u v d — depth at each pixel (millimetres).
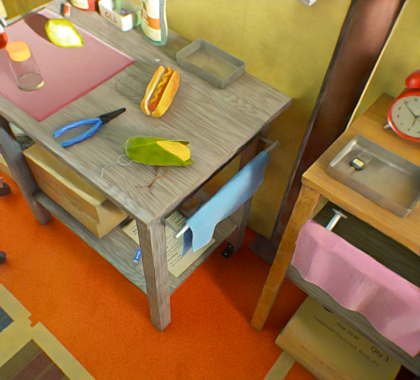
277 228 1573
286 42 1056
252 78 1104
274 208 1525
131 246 1426
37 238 1657
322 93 1113
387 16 856
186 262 1390
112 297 1526
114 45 1159
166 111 1016
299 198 869
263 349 1441
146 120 994
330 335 1299
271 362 1418
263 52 1122
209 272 1600
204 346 1438
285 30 1038
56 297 1519
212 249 1433
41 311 1488
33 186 1522
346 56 949
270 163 1382
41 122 973
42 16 1214
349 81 982
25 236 1661
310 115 1146
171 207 866
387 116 851
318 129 1128
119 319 1480
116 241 1435
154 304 1290
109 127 975
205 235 956
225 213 1018
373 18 862
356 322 1078
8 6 1949
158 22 1115
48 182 1436
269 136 1305
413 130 843
